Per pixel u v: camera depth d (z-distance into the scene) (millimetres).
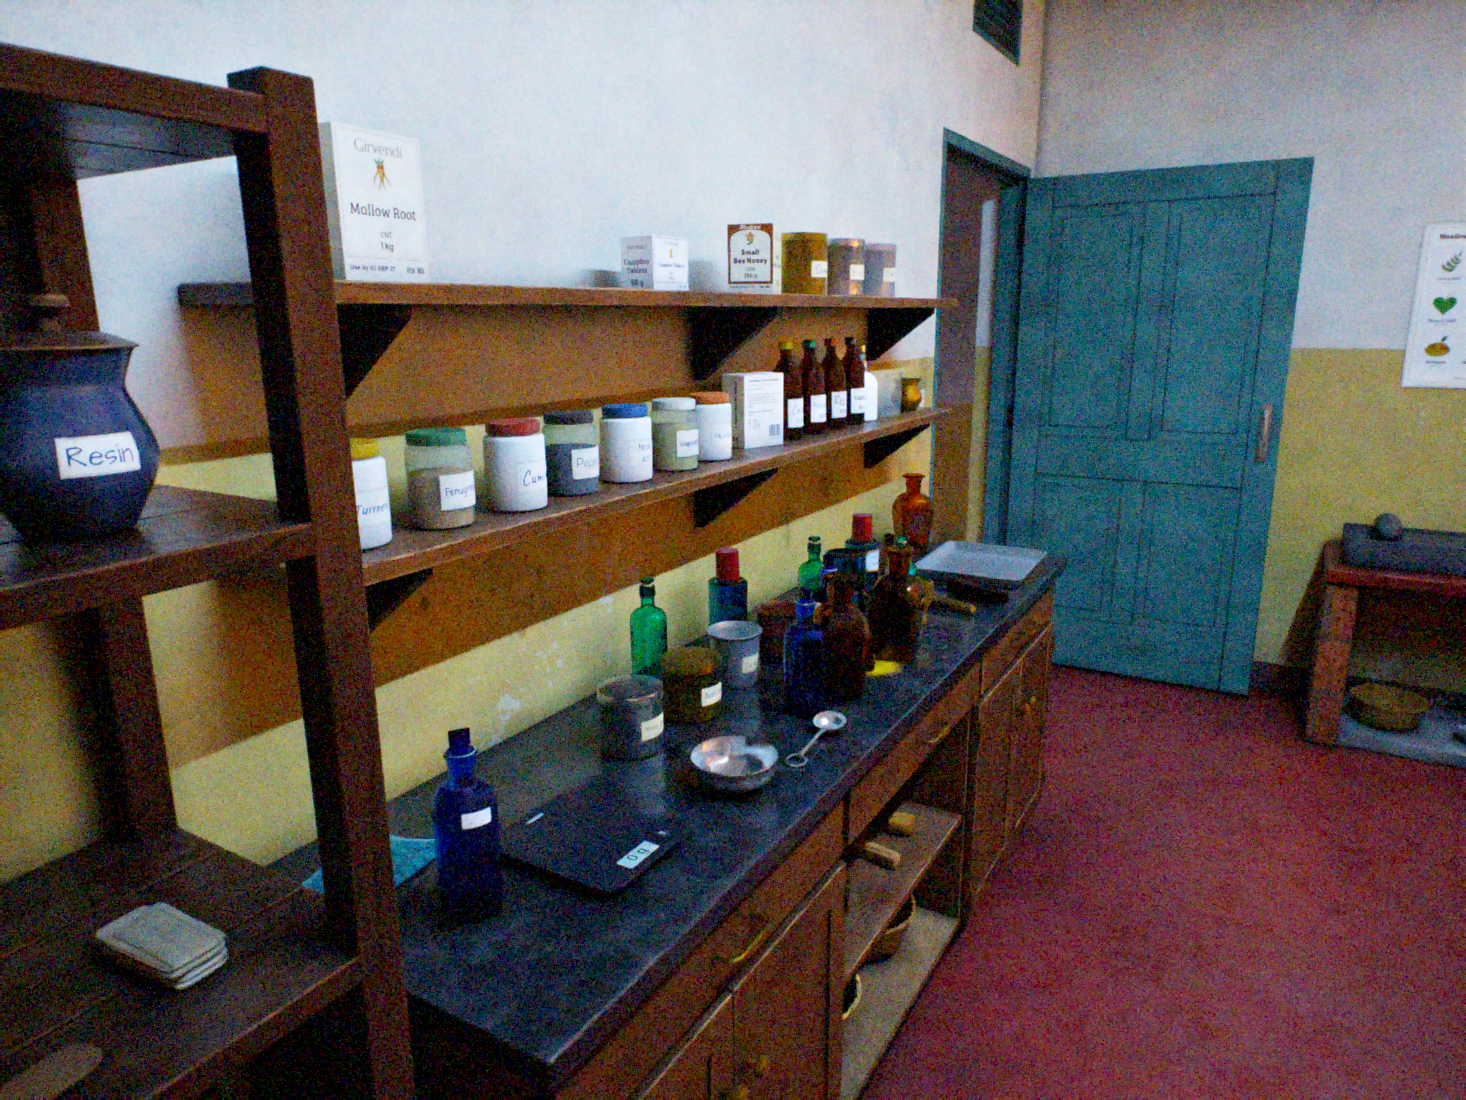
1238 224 3562
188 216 1065
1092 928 2441
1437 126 3321
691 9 1823
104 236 994
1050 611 2746
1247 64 3568
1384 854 2761
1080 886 2619
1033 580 2516
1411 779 3200
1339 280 3555
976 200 5522
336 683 804
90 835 1048
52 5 932
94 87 601
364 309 1114
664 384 1883
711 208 1957
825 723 1633
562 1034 939
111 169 855
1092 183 3779
